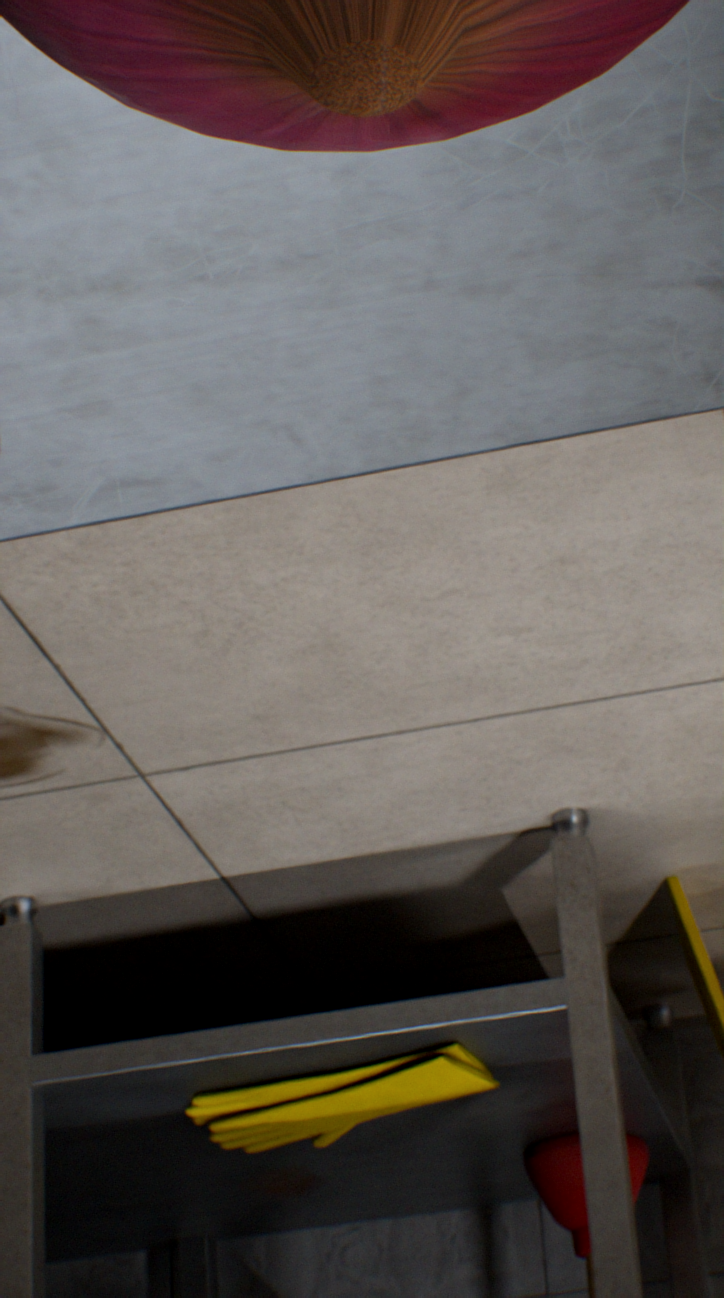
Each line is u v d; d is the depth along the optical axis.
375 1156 2.899
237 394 0.314
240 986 2.982
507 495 2.073
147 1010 3.030
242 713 2.379
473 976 3.001
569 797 2.585
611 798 2.593
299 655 2.288
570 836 2.596
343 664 2.308
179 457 0.326
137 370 0.309
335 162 0.277
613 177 0.282
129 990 2.971
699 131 0.276
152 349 0.305
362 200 0.283
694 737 2.483
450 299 0.300
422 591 2.201
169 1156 2.851
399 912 2.818
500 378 0.315
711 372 0.317
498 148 0.277
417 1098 2.651
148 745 2.424
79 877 2.681
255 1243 3.184
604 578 2.201
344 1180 2.971
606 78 0.268
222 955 2.895
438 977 2.996
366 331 0.305
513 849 2.689
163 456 0.325
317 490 2.049
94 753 2.432
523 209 0.286
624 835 2.675
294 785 2.520
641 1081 2.729
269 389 0.314
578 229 0.290
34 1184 2.579
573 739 2.470
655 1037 3.097
